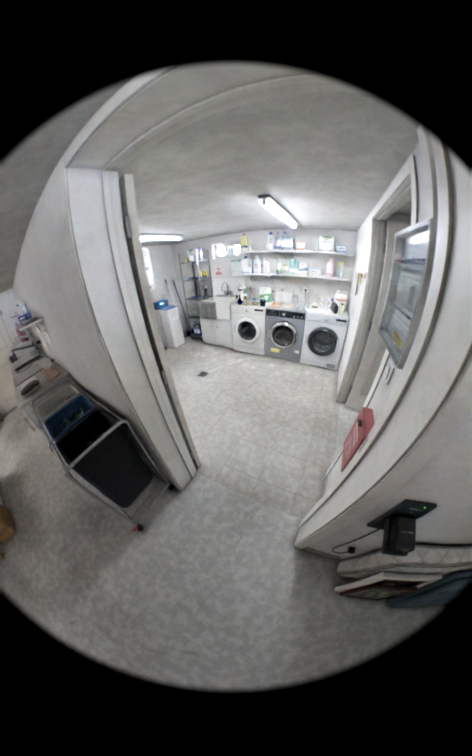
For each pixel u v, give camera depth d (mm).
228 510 1209
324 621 476
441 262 181
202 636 468
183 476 1312
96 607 499
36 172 210
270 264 2797
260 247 2705
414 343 316
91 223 417
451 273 165
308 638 399
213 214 1522
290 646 374
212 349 3501
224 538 1036
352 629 367
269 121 275
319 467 1431
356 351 1658
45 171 235
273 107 204
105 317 589
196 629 508
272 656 329
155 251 3061
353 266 2206
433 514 289
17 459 1405
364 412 753
